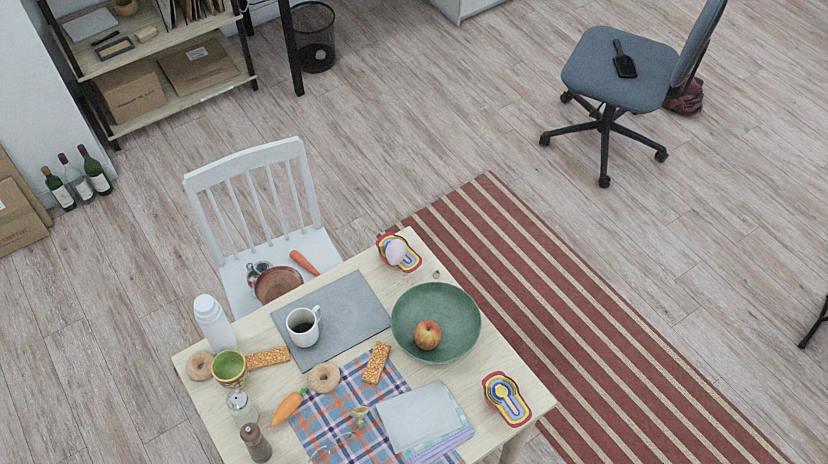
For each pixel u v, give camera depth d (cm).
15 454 244.8
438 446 170.9
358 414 172.0
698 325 274.8
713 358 266.3
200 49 358.1
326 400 179.6
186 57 354.4
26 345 270.4
